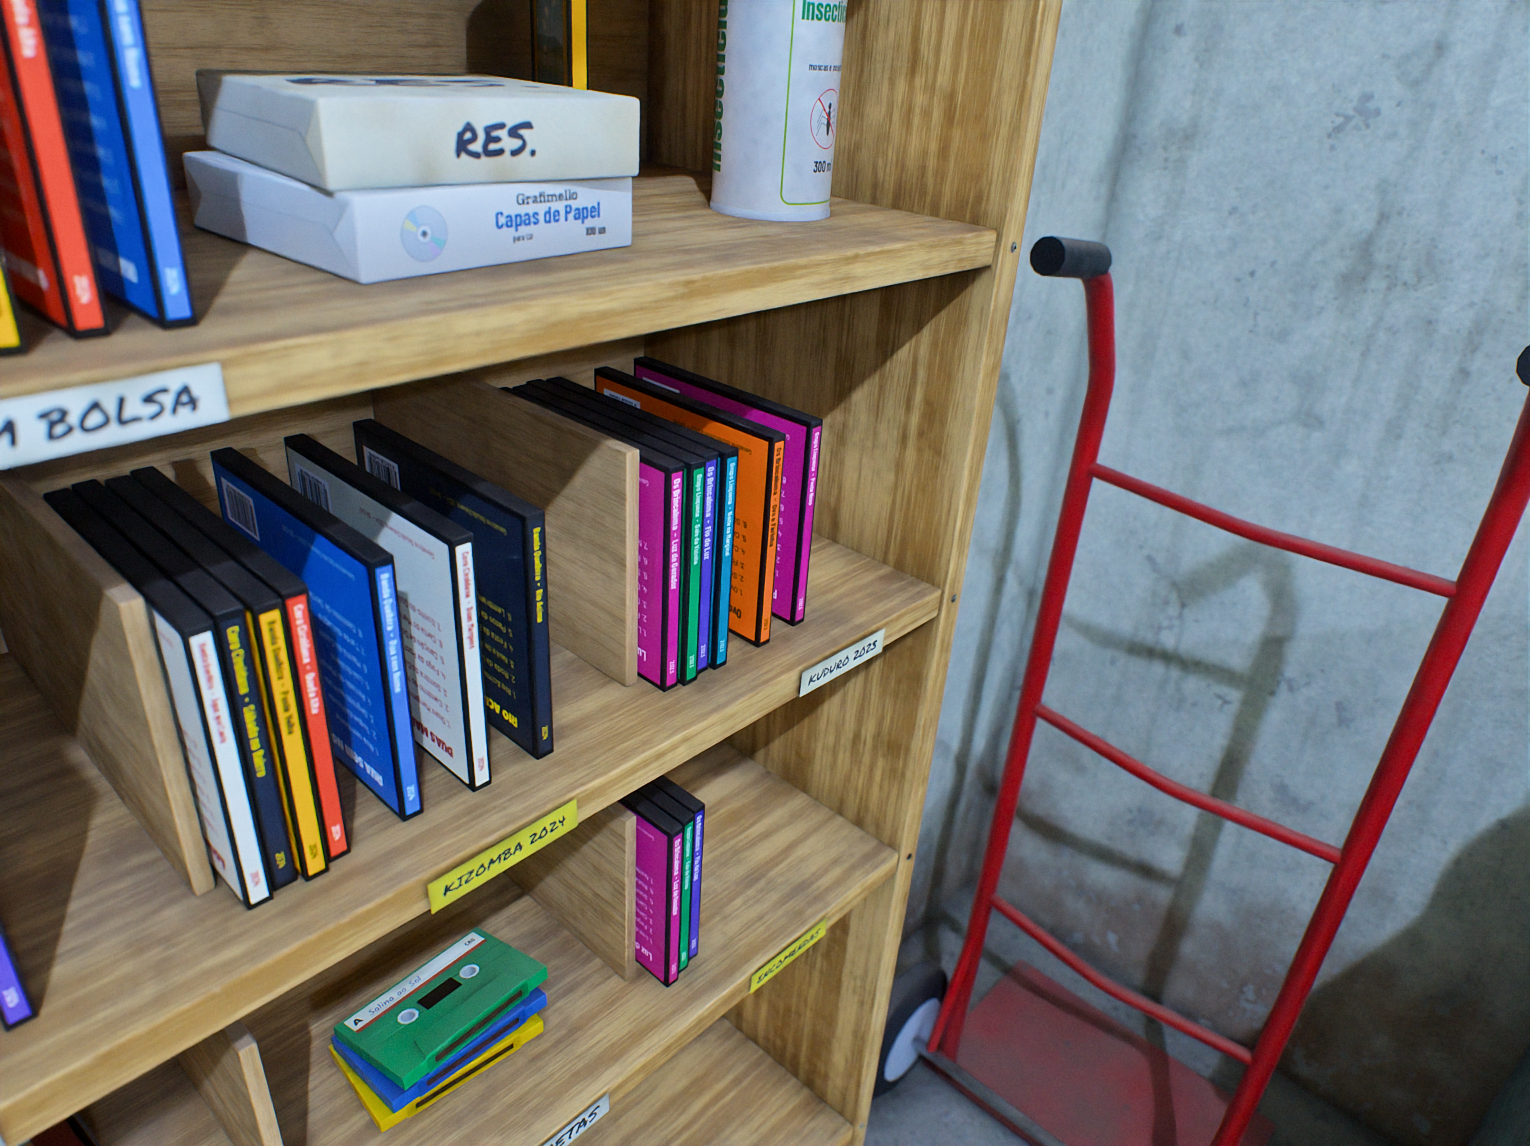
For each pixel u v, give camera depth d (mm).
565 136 401
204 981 366
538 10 577
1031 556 1497
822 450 697
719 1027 1000
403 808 441
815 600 640
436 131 367
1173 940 1561
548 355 724
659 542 505
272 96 364
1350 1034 1409
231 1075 472
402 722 423
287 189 373
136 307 312
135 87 274
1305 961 1028
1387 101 1058
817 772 803
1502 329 1052
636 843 616
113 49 267
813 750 798
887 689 725
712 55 657
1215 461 1297
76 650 409
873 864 755
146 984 363
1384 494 1176
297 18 528
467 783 465
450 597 420
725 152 532
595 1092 580
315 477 474
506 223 399
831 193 628
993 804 1721
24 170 272
